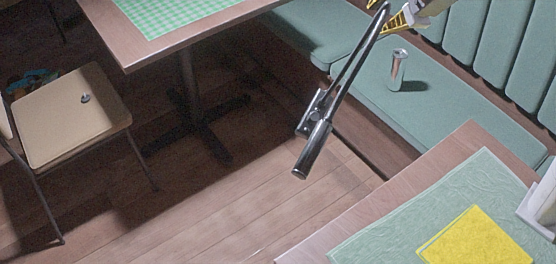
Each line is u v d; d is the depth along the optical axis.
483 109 1.580
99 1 1.602
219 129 2.176
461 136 1.114
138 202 1.910
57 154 1.501
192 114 2.070
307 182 1.962
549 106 1.402
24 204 1.901
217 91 2.351
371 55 1.788
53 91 1.711
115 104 1.645
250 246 1.766
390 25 0.550
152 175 2.005
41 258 1.719
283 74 2.212
